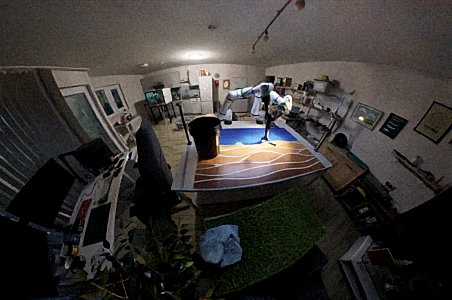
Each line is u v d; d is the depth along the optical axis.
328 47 0.675
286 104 0.900
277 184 1.222
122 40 0.554
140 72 2.517
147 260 0.184
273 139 1.210
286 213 0.479
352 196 0.853
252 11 0.494
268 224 0.440
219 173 0.773
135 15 0.310
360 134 0.827
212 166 0.834
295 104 2.402
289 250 0.304
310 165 0.806
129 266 0.139
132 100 2.705
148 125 0.553
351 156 0.906
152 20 0.460
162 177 0.638
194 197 1.079
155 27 0.587
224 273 0.246
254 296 0.164
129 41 0.642
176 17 0.525
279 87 2.995
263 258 0.293
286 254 0.286
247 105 4.324
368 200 0.493
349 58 0.625
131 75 2.390
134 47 0.838
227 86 4.042
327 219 0.809
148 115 3.807
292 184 1.195
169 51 1.444
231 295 0.110
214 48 1.630
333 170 1.143
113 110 1.965
